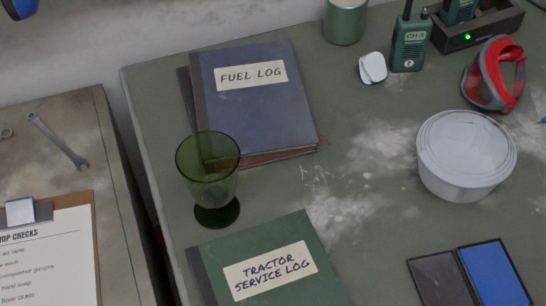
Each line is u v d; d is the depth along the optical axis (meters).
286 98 1.062
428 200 0.962
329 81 1.118
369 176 0.991
